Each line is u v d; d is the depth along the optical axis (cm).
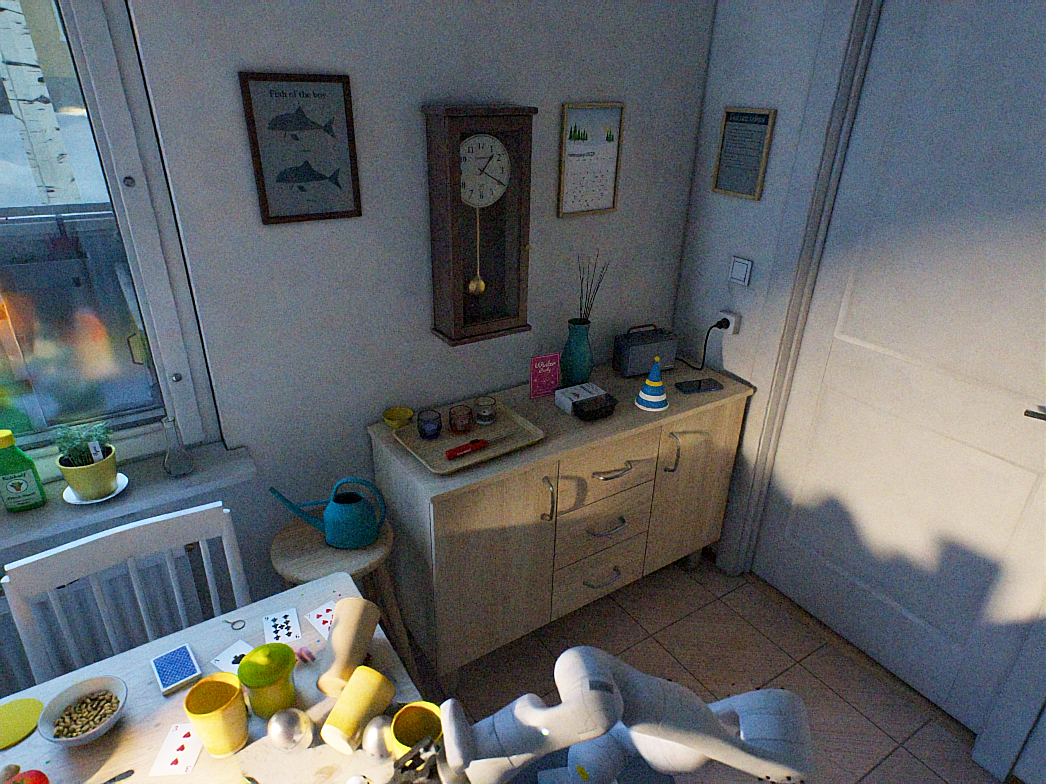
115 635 140.3
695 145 223.3
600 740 121.9
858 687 211.6
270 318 166.5
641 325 224.1
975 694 194.8
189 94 139.8
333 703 115.7
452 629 185.9
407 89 163.7
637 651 221.3
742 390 220.0
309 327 173.0
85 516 147.8
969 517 184.5
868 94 181.3
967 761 190.9
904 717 202.6
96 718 110.0
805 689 210.1
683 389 217.5
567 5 178.7
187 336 163.4
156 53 134.3
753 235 212.6
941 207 172.7
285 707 113.9
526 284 191.2
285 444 182.0
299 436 183.4
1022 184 157.7
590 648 85.2
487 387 213.7
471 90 172.8
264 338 167.6
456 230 172.0
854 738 195.6
